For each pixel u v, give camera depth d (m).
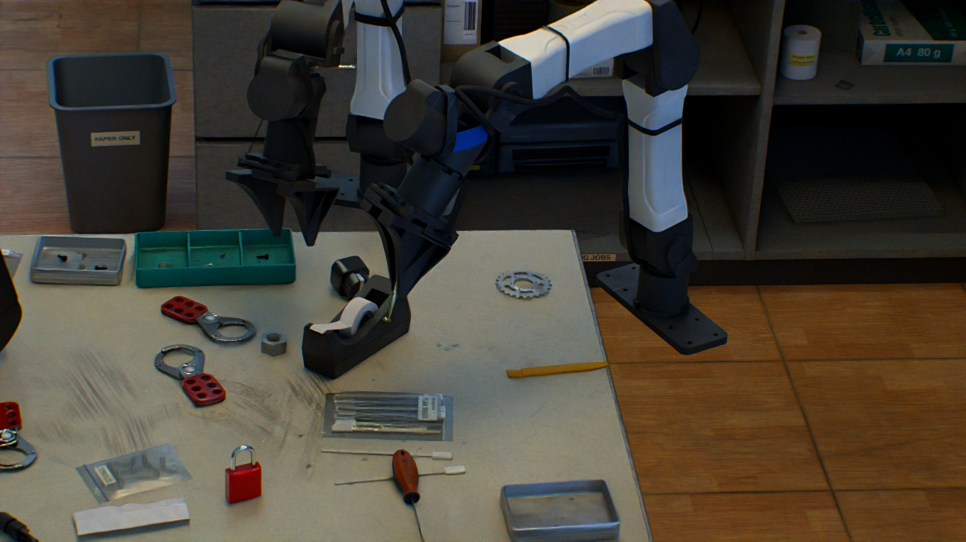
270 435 2.801
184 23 5.577
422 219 2.673
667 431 4.255
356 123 3.179
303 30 2.827
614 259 4.585
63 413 2.821
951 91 4.506
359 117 3.187
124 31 5.526
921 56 4.584
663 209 2.942
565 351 2.982
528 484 2.705
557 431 2.833
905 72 4.567
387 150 3.188
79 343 2.949
